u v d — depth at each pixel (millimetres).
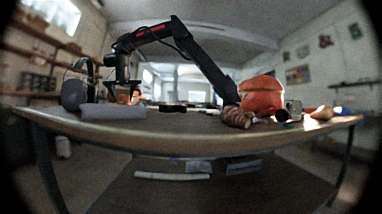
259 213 364
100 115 252
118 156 1231
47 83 844
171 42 3625
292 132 166
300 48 1845
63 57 1186
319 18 1164
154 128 197
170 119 315
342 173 280
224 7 1885
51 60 826
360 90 610
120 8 1827
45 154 168
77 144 1194
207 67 337
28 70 596
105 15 1931
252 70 4218
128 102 426
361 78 582
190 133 182
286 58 2358
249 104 438
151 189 583
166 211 422
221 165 947
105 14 1898
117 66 360
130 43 359
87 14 1449
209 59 338
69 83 216
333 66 1100
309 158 1024
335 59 1037
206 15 2215
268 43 2606
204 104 6446
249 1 1577
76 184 534
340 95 989
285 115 294
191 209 449
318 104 1476
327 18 985
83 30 1494
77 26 1312
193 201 512
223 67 5052
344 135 837
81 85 243
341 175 282
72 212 295
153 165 893
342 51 862
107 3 1583
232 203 477
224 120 256
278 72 2759
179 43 343
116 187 520
